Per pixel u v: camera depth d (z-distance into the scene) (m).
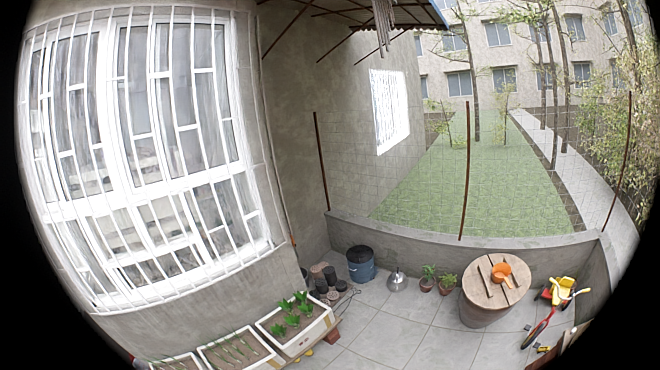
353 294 1.475
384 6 0.827
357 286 1.580
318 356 0.762
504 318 0.623
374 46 3.341
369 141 3.046
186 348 0.340
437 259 1.391
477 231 1.930
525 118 6.682
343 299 1.421
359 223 1.910
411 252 1.556
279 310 0.917
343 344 0.887
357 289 1.538
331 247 2.253
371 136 3.098
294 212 1.881
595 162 1.657
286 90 1.910
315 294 1.431
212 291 0.688
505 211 2.063
